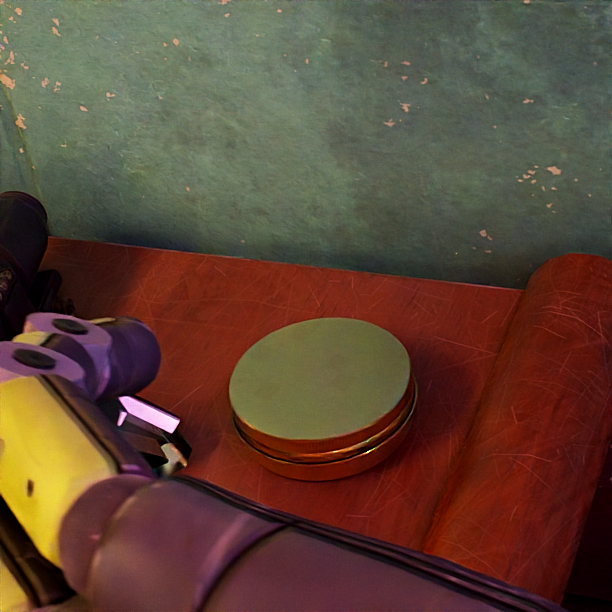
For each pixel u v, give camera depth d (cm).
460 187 70.1
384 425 60.6
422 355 67.1
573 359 62.2
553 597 54.9
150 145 75.7
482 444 59.3
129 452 16.6
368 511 60.1
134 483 16.0
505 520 55.4
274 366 63.8
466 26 64.2
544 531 55.8
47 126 77.6
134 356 21.7
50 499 16.2
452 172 69.7
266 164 73.7
